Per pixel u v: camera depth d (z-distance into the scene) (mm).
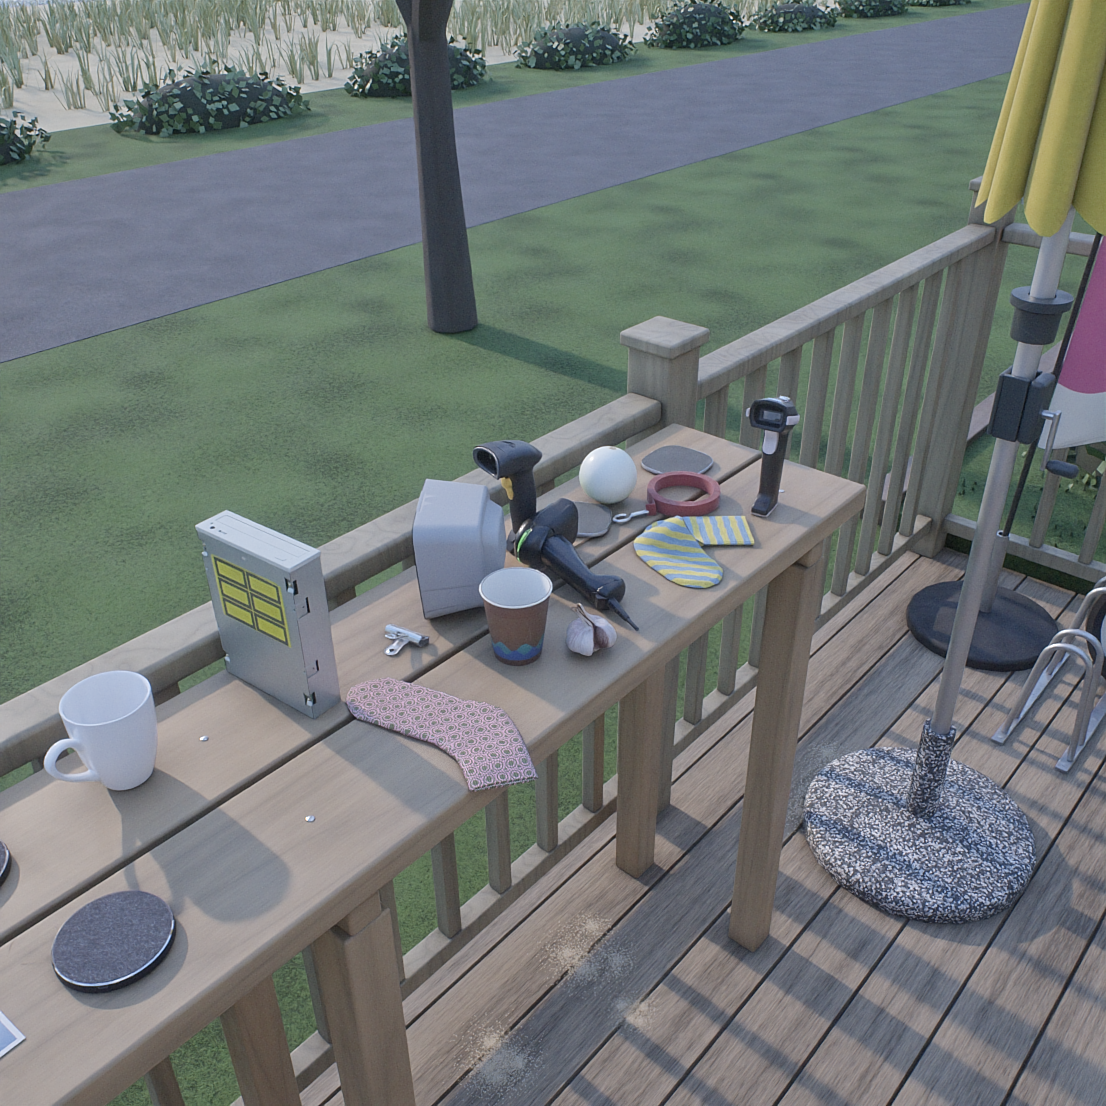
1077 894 2167
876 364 2507
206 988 877
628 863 2206
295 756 1127
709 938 2083
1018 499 2730
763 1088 1820
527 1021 1933
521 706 1178
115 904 936
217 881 972
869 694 2714
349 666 1242
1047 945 2063
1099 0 1387
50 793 1069
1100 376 2521
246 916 938
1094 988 1981
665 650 1290
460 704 1169
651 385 1818
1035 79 1483
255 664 1188
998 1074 1838
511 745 1112
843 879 2175
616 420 1748
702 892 2180
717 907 2147
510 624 1199
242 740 1135
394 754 1114
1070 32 1429
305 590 1088
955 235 2676
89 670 1191
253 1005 1400
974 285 2840
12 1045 833
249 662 1194
